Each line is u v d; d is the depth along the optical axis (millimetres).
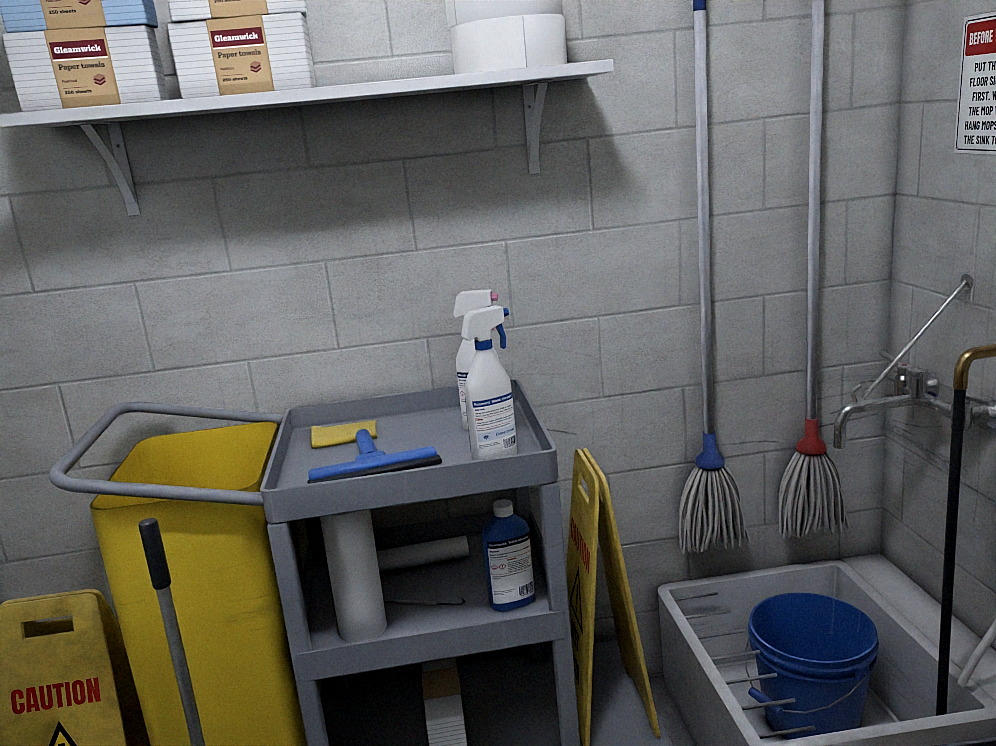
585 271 1966
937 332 1921
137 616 1569
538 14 1571
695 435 2120
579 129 1874
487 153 1863
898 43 1914
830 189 1987
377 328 1940
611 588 1974
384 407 1944
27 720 1796
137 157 1774
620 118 1879
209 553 1553
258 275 1872
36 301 1828
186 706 1475
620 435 2093
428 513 2085
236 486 1907
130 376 1898
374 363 1962
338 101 1754
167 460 1870
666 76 1867
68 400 1895
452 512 2092
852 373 2128
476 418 1604
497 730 1934
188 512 1526
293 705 1683
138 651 1590
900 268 2028
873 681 2128
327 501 1506
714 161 1933
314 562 1996
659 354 2047
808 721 1945
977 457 1843
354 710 2047
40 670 1796
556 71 1583
